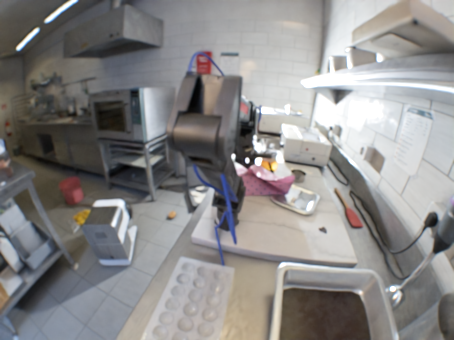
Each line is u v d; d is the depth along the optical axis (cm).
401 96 45.8
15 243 80.7
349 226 54.3
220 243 44.6
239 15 162.0
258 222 52.3
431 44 9.4
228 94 21.9
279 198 63.8
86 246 132.6
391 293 26.2
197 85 25.7
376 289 27.4
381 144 60.1
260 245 44.3
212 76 24.0
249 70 187.2
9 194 59.9
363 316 25.8
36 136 244.3
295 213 56.6
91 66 227.8
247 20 162.6
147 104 163.8
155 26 171.7
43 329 53.6
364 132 75.4
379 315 22.5
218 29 173.7
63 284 92.9
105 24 130.4
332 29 118.6
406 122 43.9
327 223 52.0
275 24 157.9
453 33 5.3
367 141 72.1
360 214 60.2
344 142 99.9
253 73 187.5
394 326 17.5
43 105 235.5
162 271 38.3
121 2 152.4
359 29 18.8
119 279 112.1
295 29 155.2
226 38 176.6
